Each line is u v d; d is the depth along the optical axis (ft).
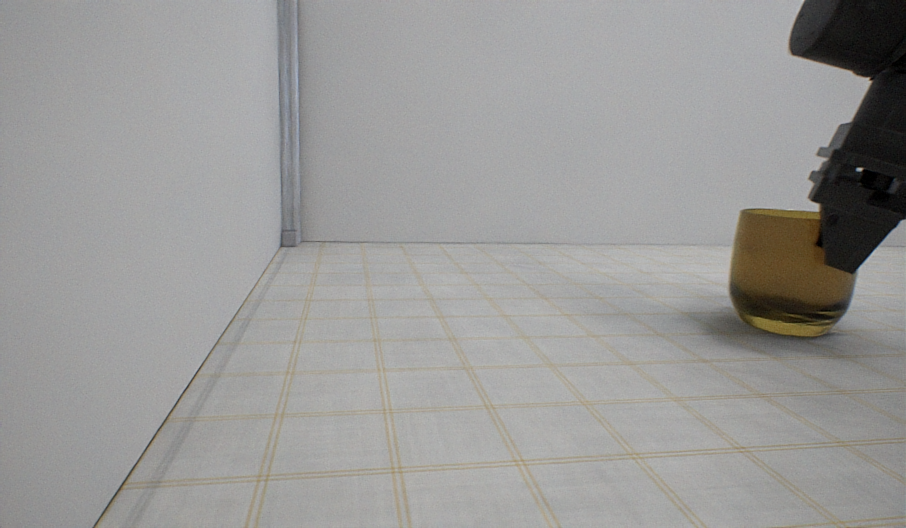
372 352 1.107
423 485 0.675
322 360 1.057
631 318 1.404
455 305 1.465
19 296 0.447
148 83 0.736
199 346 0.994
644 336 1.266
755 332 1.325
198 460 0.711
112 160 0.624
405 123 2.320
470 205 2.434
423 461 0.727
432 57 2.285
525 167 2.440
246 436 0.773
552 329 1.293
